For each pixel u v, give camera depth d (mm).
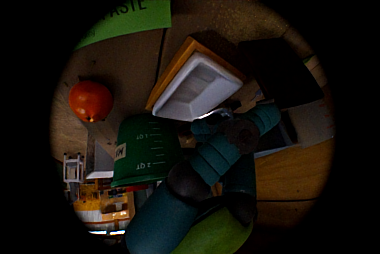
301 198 387
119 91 193
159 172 211
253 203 56
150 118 263
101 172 1056
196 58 115
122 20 74
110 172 1136
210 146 60
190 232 50
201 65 154
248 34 147
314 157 355
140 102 231
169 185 58
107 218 4221
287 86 121
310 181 363
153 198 57
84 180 4598
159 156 229
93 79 159
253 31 143
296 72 127
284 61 133
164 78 150
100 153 1072
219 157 57
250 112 65
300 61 135
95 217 4202
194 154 63
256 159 581
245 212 53
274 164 495
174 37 135
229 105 285
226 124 65
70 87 156
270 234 473
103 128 285
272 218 494
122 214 4389
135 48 137
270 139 346
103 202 4404
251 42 153
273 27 139
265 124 62
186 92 197
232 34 144
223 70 135
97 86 151
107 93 162
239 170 66
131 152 224
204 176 56
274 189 493
